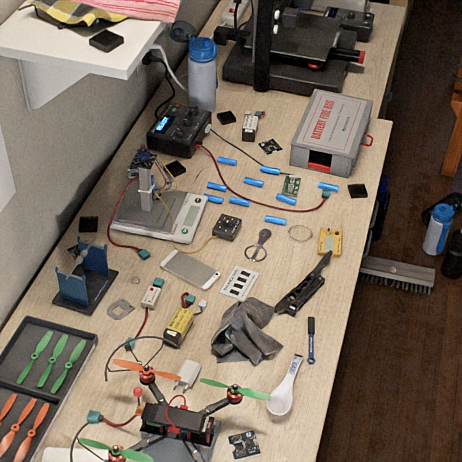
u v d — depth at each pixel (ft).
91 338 4.762
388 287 8.497
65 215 5.511
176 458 4.197
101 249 4.974
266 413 4.441
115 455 3.936
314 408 4.475
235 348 4.756
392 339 7.975
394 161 10.107
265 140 6.264
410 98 11.175
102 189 5.806
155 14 4.185
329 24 7.275
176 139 6.001
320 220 5.631
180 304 5.013
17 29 4.057
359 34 7.655
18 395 4.463
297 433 4.352
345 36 7.473
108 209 5.648
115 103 5.995
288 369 4.616
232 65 7.036
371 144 6.138
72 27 4.089
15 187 4.667
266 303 5.041
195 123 6.159
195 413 4.100
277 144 6.224
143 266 5.247
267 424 4.389
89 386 4.537
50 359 4.624
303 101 6.950
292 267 5.282
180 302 5.025
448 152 9.669
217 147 6.218
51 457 4.172
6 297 4.873
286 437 4.332
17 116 4.498
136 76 6.327
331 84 6.859
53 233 5.373
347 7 8.008
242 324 4.721
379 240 9.028
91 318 4.907
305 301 5.049
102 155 5.965
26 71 4.427
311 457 4.247
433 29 12.643
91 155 5.745
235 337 4.709
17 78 4.400
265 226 5.568
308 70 7.014
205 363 4.681
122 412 4.417
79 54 3.898
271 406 4.437
